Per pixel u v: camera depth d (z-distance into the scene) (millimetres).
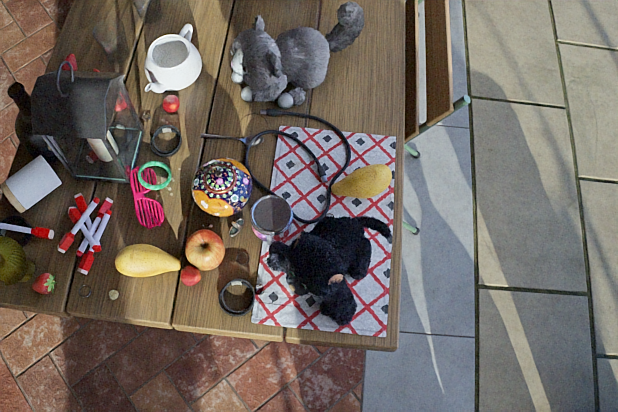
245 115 1225
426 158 2048
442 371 1732
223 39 1316
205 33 1323
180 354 1753
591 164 2045
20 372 1720
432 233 1926
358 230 996
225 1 1367
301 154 1182
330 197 1136
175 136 1203
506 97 2168
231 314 1034
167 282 1069
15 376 1714
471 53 2257
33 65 2233
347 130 1210
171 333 1780
